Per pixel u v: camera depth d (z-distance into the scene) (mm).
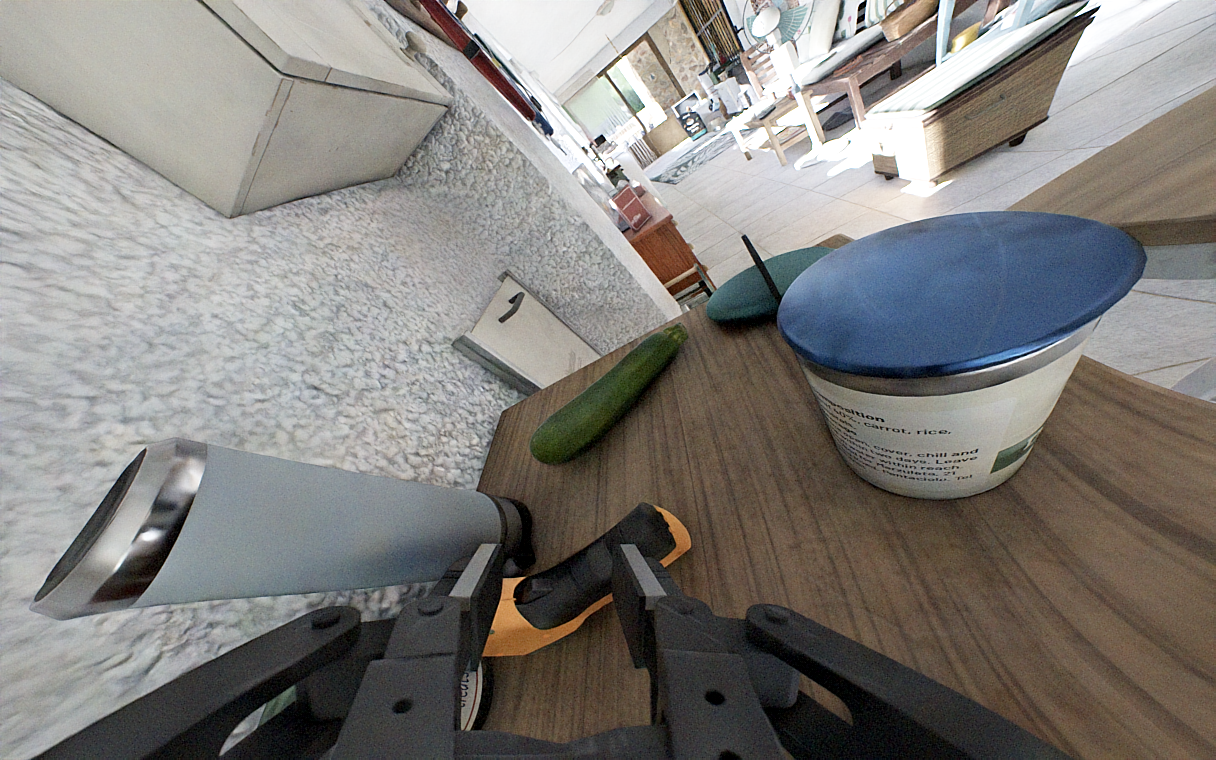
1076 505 100
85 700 141
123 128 246
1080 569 91
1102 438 105
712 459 221
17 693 134
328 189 440
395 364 412
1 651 135
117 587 87
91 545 85
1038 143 1019
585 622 199
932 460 103
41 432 166
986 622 97
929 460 103
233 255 304
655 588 77
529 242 730
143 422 202
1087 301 55
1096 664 81
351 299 403
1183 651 77
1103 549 91
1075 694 80
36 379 172
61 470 164
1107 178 153
